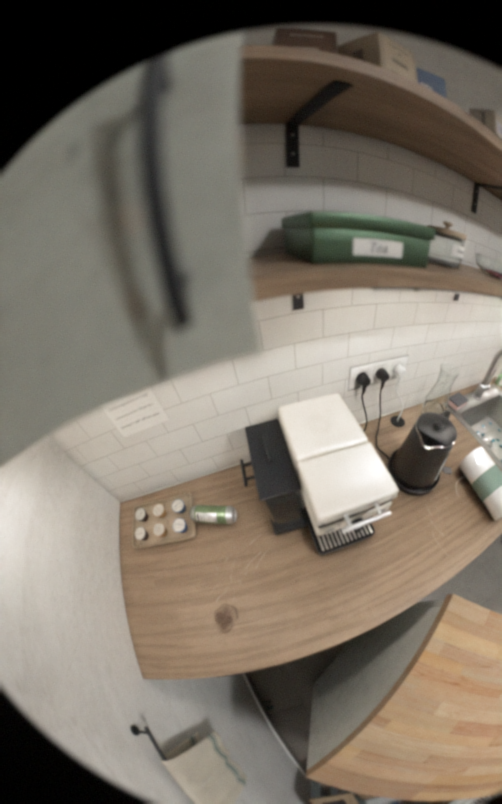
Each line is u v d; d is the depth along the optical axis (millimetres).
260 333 478
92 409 116
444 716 203
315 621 446
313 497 386
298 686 786
